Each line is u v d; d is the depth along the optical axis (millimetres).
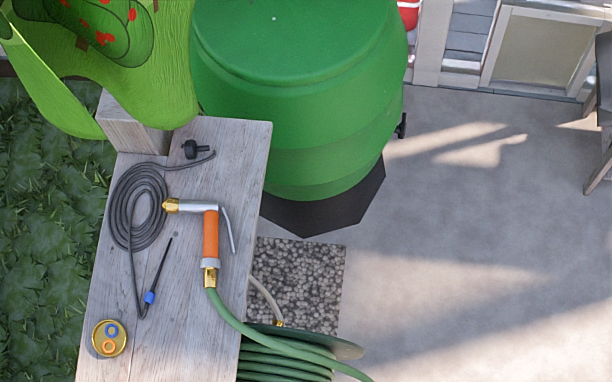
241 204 1353
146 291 1288
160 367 1240
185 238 1326
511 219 2443
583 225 2443
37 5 932
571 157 2531
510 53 2432
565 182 2497
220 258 1315
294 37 1512
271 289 2330
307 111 1582
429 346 2286
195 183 1364
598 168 2317
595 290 2364
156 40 1039
